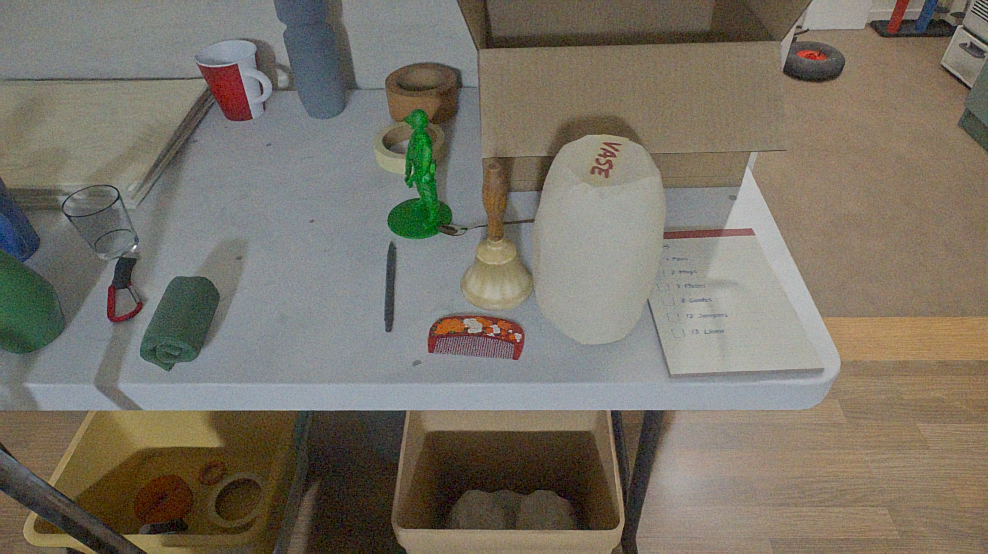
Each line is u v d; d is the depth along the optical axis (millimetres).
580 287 572
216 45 970
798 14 680
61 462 1003
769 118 686
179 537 909
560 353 633
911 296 1684
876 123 2323
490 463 1193
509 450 1162
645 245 543
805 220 1927
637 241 536
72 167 841
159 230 795
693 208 797
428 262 737
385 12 988
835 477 1314
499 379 611
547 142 689
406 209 807
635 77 693
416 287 707
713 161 798
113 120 931
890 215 1933
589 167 536
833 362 615
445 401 628
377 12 988
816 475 1319
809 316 659
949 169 2099
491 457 1179
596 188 516
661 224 560
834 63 2534
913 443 1367
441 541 862
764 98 688
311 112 978
